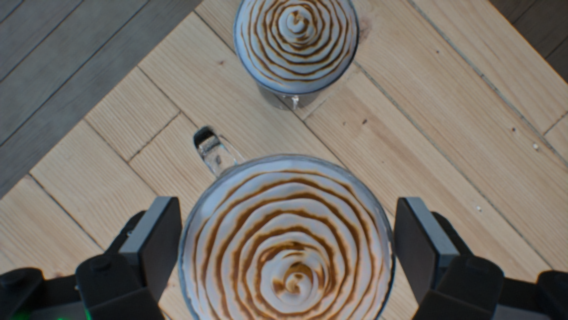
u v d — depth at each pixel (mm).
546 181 386
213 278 126
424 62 384
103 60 1151
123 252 105
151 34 1151
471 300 85
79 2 1149
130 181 385
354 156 385
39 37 1150
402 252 132
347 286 129
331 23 232
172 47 383
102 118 384
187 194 385
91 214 385
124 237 119
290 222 127
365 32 384
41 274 94
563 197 386
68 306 92
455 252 104
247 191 131
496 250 387
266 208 127
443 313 75
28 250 385
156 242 116
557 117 386
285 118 385
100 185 385
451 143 385
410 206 128
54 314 92
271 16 227
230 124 385
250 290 123
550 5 1153
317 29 228
